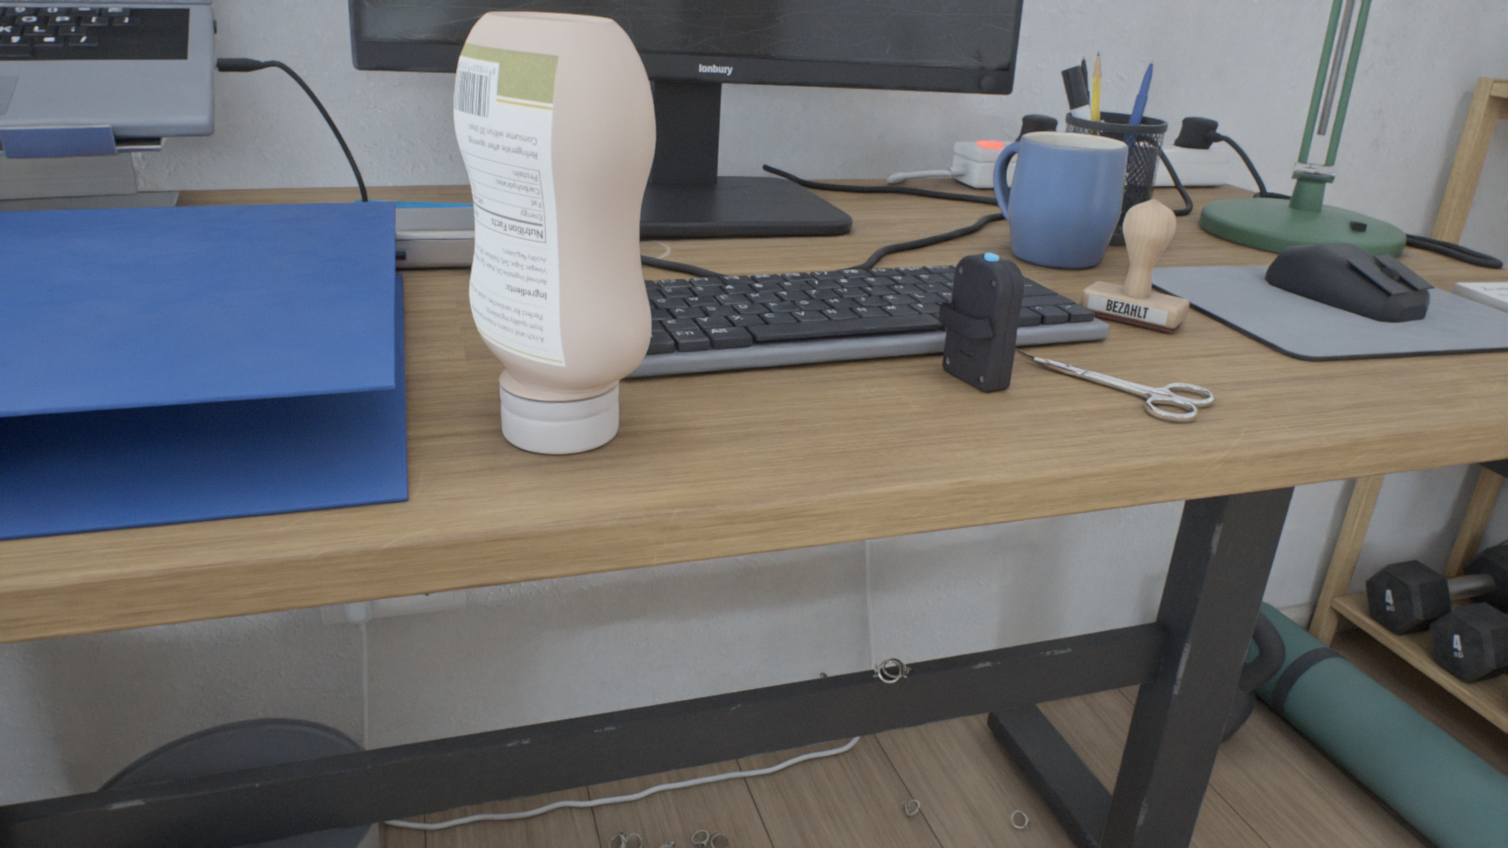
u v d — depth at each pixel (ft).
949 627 4.678
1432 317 2.308
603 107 1.249
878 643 4.588
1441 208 4.444
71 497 1.297
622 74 1.257
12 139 2.007
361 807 2.674
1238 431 1.691
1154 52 3.831
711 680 4.388
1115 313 2.179
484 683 4.054
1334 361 2.036
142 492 1.318
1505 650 4.458
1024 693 3.252
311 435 1.494
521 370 1.448
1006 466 1.529
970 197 3.254
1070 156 2.435
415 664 3.927
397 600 3.761
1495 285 2.551
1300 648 4.710
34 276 1.606
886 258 2.583
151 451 1.424
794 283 2.128
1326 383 1.919
